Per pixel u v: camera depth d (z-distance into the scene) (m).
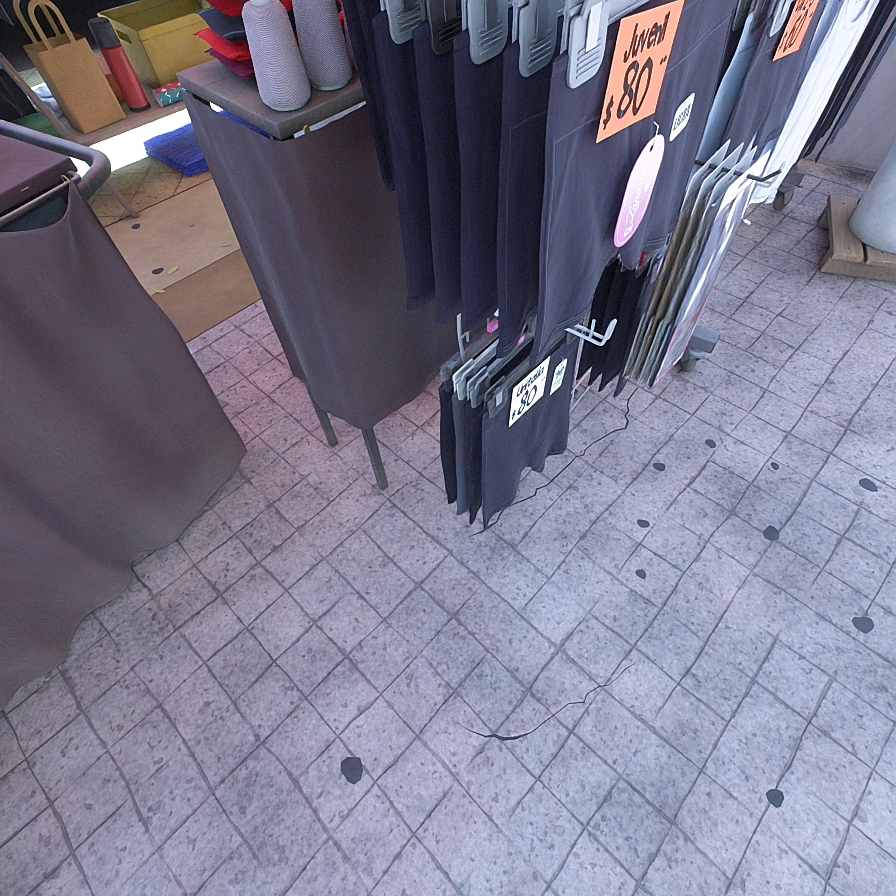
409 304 0.579
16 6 1.728
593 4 0.310
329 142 0.662
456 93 0.373
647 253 0.752
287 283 0.845
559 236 0.425
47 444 0.888
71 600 1.082
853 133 1.943
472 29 0.352
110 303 0.910
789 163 1.095
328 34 0.630
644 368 0.869
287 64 0.609
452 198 0.471
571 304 0.514
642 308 0.890
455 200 0.475
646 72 0.396
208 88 0.690
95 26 1.822
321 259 0.757
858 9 0.887
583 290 0.507
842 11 0.844
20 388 0.807
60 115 2.027
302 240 0.735
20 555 0.937
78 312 0.858
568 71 0.328
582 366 1.064
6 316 0.774
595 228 0.462
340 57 0.652
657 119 0.459
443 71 0.400
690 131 0.531
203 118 0.719
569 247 0.449
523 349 0.761
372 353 0.941
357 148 0.699
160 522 1.174
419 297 0.579
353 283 0.815
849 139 1.959
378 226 0.799
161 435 1.108
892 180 1.565
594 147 0.408
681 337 0.834
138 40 1.988
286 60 0.606
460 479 0.876
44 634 1.041
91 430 0.935
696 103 0.510
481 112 0.400
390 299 0.901
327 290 0.798
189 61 2.121
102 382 0.959
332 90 0.675
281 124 0.630
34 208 0.766
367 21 0.508
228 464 1.304
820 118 1.615
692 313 0.799
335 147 0.672
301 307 0.873
